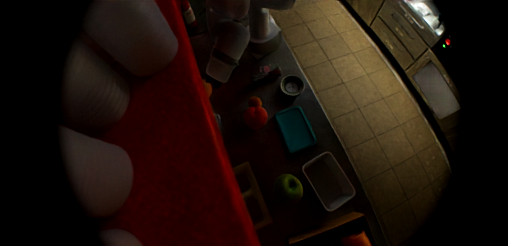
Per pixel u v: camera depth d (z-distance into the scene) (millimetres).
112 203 162
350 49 1945
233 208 158
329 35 2029
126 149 183
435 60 1323
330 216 551
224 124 682
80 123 198
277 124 662
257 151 639
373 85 1769
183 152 179
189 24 845
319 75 1838
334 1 2249
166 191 166
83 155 182
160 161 177
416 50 1477
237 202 163
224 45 458
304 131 650
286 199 495
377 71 1827
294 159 623
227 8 398
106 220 156
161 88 208
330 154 558
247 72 763
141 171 174
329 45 1975
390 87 1752
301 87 709
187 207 160
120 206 161
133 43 240
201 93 207
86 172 175
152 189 167
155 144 184
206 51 816
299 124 660
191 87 207
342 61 1889
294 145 633
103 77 221
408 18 1428
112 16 269
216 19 471
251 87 736
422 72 1502
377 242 510
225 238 149
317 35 2036
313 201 571
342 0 2247
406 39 1538
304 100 703
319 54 1935
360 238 446
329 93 1758
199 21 893
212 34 487
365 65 1860
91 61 234
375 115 1652
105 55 236
